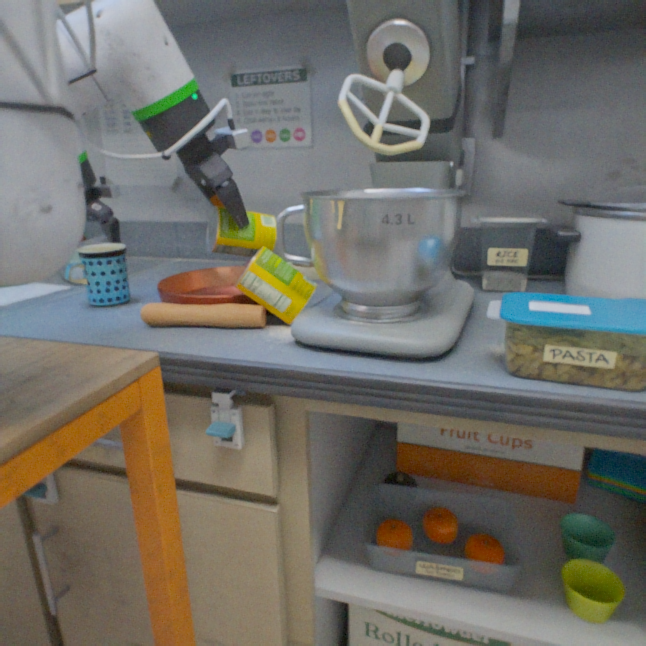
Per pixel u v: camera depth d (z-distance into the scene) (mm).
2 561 948
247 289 728
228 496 747
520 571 820
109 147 1305
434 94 708
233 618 804
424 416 621
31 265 335
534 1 739
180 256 1312
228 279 990
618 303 581
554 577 807
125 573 851
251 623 795
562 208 1036
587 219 710
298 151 1163
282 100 1137
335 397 595
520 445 976
